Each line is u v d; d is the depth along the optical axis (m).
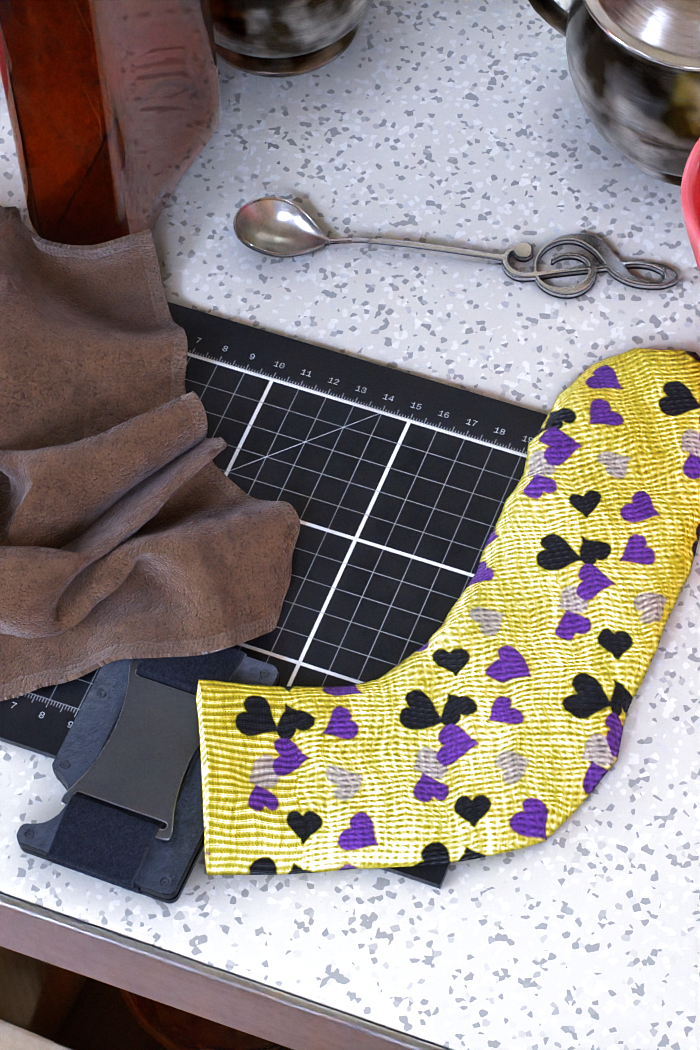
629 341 1.080
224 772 0.971
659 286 1.089
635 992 0.949
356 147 1.131
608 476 1.036
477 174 1.122
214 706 0.981
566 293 1.088
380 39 1.158
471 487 1.046
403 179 1.122
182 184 1.124
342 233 1.110
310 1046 0.970
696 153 1.006
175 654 1.002
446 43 1.156
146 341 1.065
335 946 0.960
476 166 1.124
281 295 1.096
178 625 1.008
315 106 1.142
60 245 1.088
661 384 1.059
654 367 1.063
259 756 0.978
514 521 1.028
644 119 1.069
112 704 0.997
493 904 0.966
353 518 1.041
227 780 0.970
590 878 0.970
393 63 1.152
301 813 0.972
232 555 1.014
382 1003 0.950
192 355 1.079
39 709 1.005
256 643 1.016
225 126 1.138
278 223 1.109
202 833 0.972
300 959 0.958
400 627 1.017
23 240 1.094
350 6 1.119
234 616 1.006
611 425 1.047
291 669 1.010
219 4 1.110
